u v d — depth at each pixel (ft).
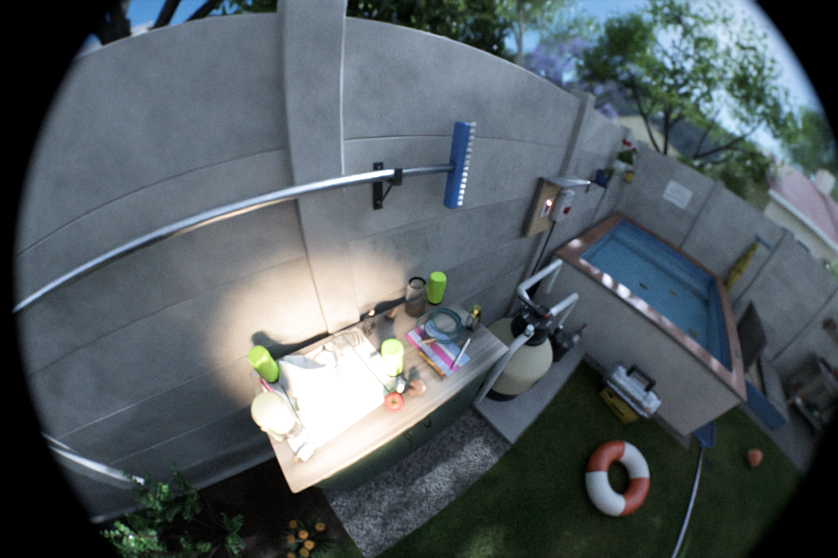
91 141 0.489
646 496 3.178
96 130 0.487
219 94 0.985
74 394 0.724
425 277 3.653
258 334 2.250
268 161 1.487
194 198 1.234
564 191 4.598
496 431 4.646
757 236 5.504
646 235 9.842
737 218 6.194
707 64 7.467
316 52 1.127
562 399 5.344
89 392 0.882
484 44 10.068
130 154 0.749
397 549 2.702
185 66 0.722
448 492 3.633
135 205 0.920
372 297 3.148
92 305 0.839
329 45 1.142
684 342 4.110
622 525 2.791
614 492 3.171
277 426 1.417
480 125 2.585
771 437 3.079
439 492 3.621
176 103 0.819
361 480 2.947
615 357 5.768
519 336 3.814
